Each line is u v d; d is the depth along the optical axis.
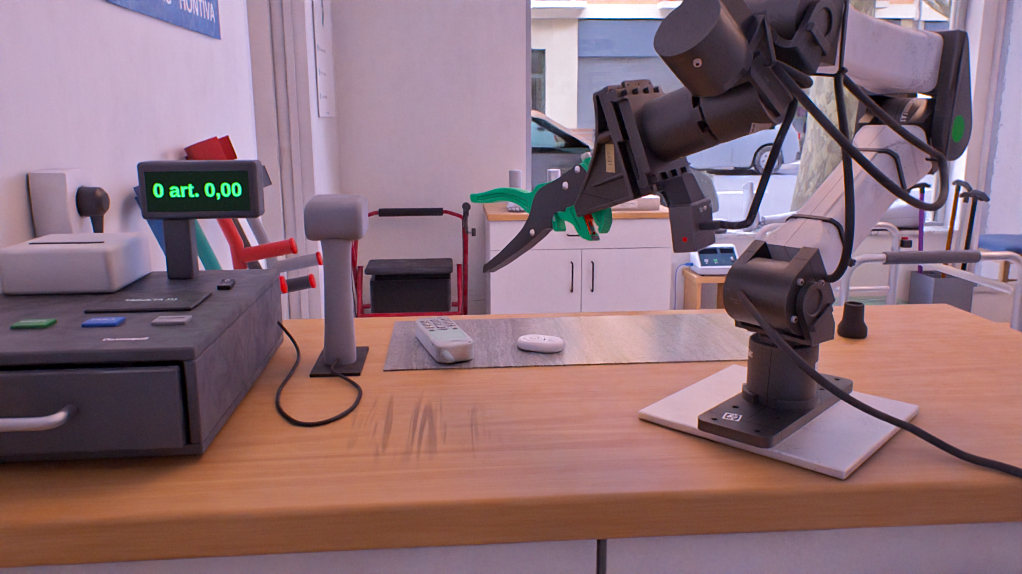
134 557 0.581
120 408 0.637
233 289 0.858
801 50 0.620
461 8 3.622
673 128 0.663
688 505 0.606
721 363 0.916
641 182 0.682
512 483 0.621
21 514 0.579
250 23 2.817
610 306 3.493
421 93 3.683
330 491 0.610
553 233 3.409
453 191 3.784
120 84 1.222
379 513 0.588
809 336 0.693
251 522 0.582
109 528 0.575
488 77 3.691
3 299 0.818
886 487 0.617
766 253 0.738
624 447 0.687
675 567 0.649
